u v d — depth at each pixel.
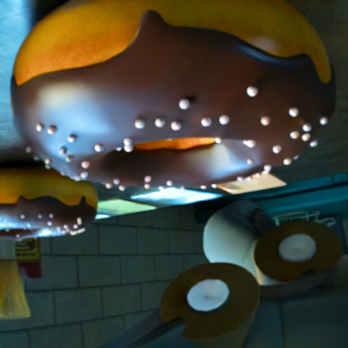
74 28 0.090
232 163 0.145
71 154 0.114
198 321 0.051
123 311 1.035
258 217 0.081
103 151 0.112
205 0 0.088
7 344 0.734
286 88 0.096
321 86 0.105
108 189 0.367
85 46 0.088
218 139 0.106
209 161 0.150
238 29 0.087
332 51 0.148
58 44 0.091
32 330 0.793
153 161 0.151
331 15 0.124
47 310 0.838
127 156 0.144
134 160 0.147
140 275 1.121
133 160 0.146
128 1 0.088
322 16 0.124
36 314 0.811
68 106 0.094
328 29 0.132
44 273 0.855
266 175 0.352
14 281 0.361
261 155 0.129
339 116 0.222
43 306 0.832
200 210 1.227
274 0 0.096
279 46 0.091
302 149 0.133
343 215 1.433
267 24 0.090
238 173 0.148
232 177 0.152
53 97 0.094
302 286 0.053
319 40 0.107
